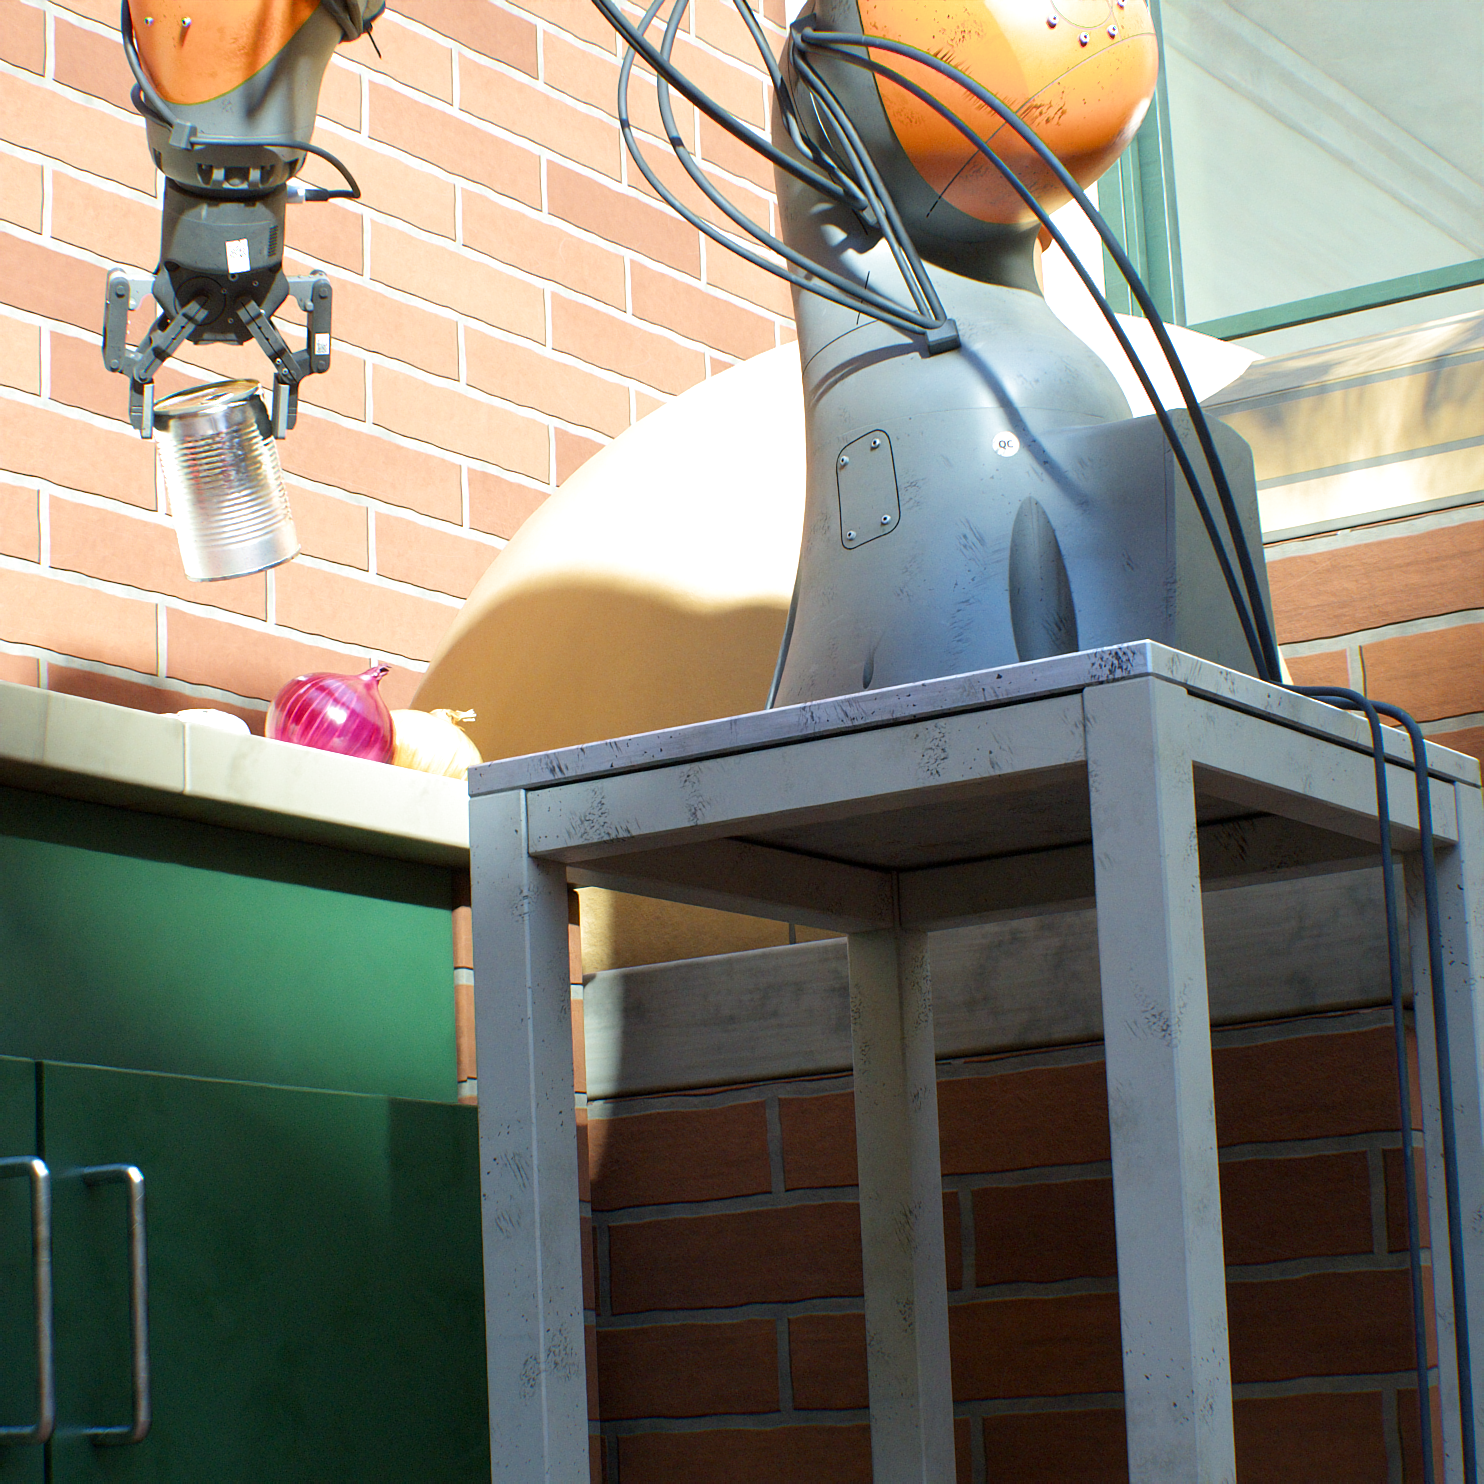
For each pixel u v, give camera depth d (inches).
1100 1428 77.42
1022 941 80.35
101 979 70.67
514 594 97.77
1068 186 63.59
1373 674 87.76
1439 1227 69.34
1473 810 71.02
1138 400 94.37
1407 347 93.24
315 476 114.87
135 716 70.10
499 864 66.90
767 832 72.69
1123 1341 58.07
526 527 101.72
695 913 86.99
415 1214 76.19
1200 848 73.68
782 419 95.61
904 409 68.08
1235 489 68.46
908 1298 76.01
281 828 75.10
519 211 126.77
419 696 101.41
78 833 70.75
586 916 88.85
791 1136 83.09
